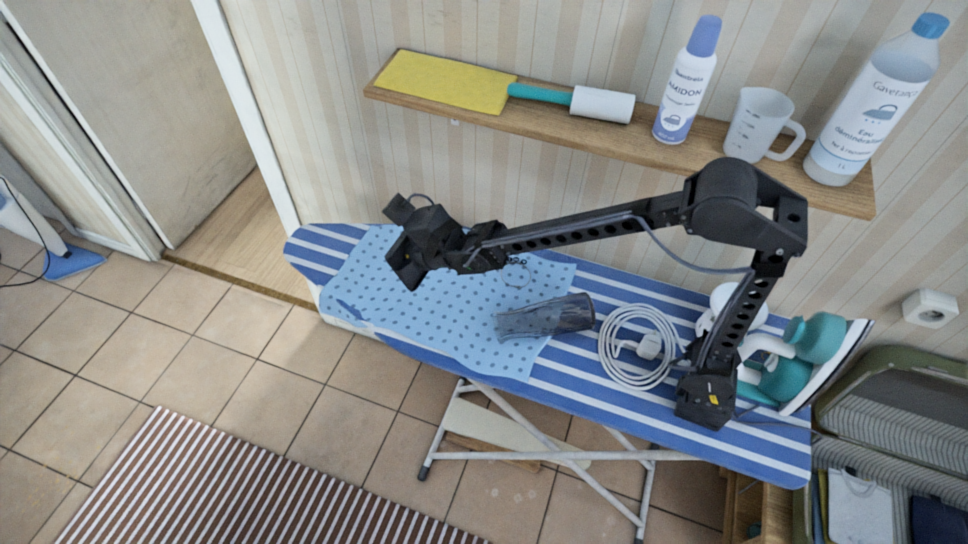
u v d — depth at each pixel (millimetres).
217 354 2102
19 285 2287
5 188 2006
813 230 1046
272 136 1418
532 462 1851
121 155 2005
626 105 891
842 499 1311
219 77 2325
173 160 2235
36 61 1785
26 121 1826
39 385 2018
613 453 1291
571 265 1269
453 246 932
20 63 1641
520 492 1806
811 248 1080
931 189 903
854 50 787
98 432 1913
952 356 1164
